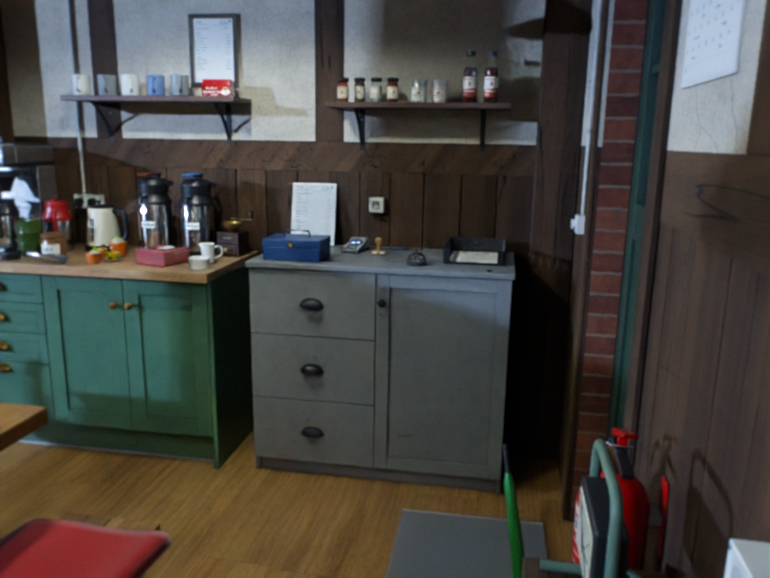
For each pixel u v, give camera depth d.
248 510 2.667
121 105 3.315
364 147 3.149
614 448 1.169
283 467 2.993
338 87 2.962
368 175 3.175
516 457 3.152
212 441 3.041
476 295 2.648
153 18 3.193
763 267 0.804
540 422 3.100
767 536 0.753
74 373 3.025
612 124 2.286
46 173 3.307
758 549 0.709
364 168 3.170
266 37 3.119
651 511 1.194
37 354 3.038
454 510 2.691
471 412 2.757
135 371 2.959
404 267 2.696
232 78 3.179
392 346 2.755
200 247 2.976
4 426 1.618
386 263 2.777
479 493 2.824
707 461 0.978
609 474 0.861
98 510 2.650
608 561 0.824
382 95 3.083
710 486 0.959
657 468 1.265
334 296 2.744
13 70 3.375
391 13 2.999
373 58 3.055
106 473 2.941
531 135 3.007
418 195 3.155
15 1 3.295
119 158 3.377
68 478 2.893
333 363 2.809
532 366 3.049
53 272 2.879
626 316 2.315
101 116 3.269
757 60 0.860
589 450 2.548
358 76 3.084
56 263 2.927
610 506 0.820
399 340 2.744
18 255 3.003
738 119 0.919
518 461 3.113
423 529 2.540
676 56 1.276
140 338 2.919
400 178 3.153
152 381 2.964
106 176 3.410
